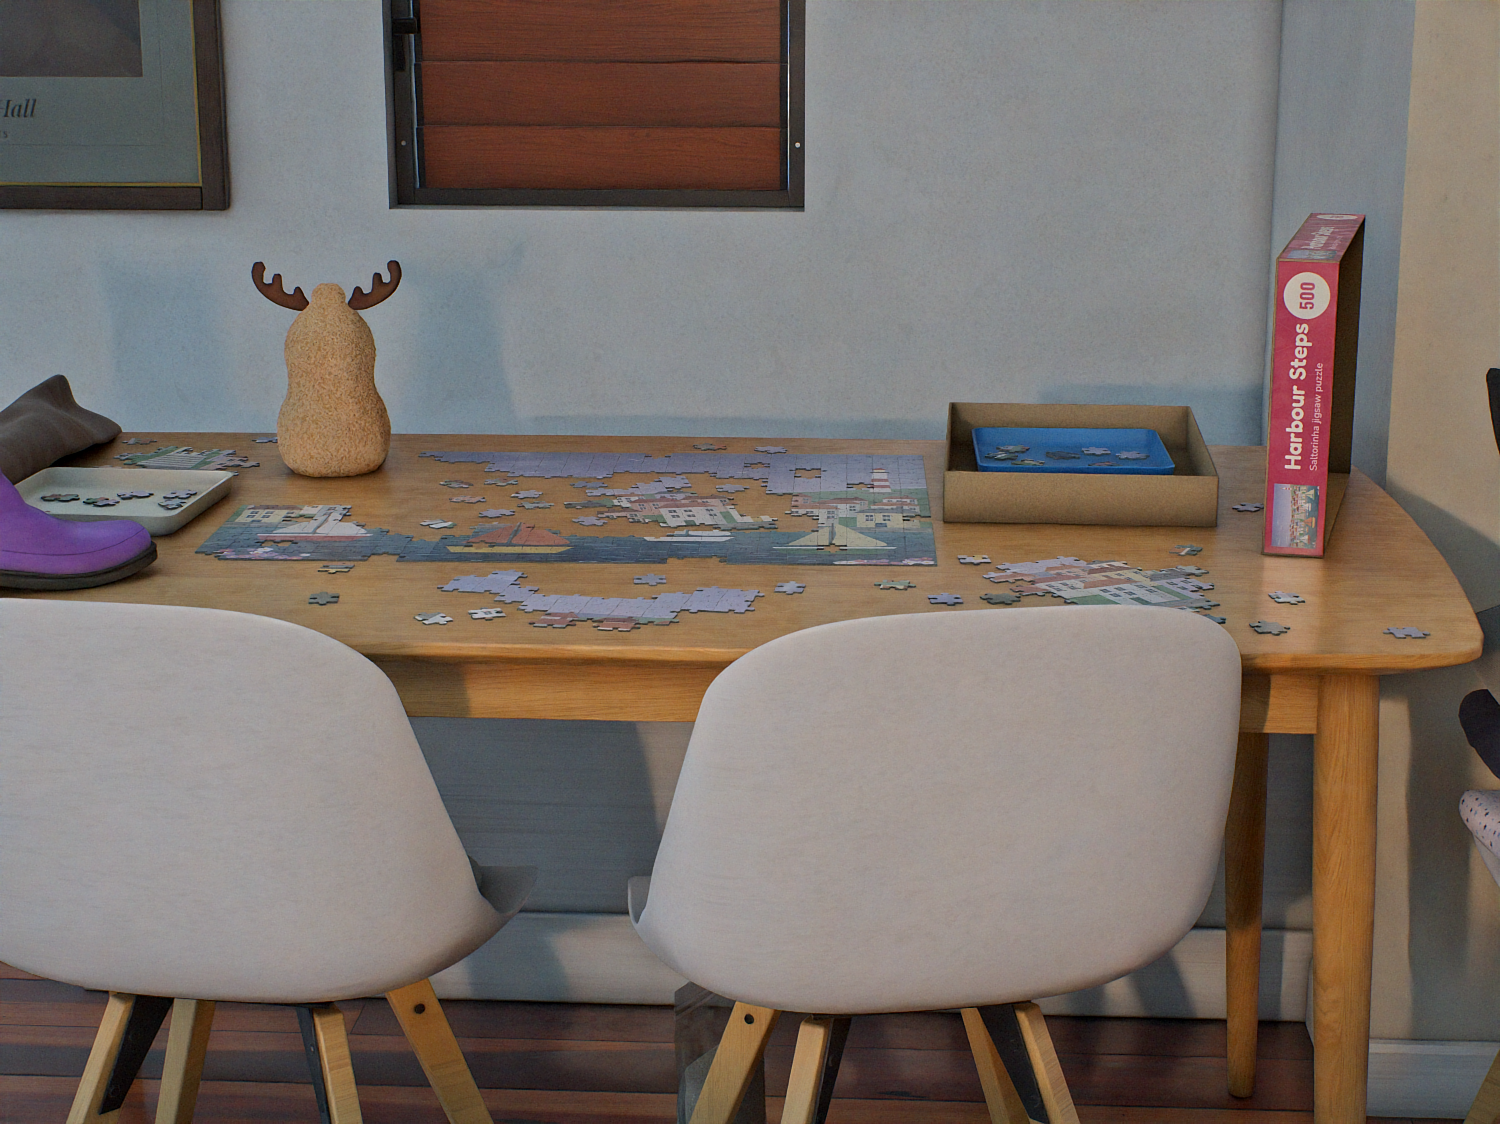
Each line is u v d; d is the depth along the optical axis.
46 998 3.199
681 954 2.037
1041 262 3.652
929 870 1.961
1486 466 2.708
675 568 2.297
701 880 1.977
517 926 3.162
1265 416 3.646
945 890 1.973
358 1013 3.155
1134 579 2.251
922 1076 2.984
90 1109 2.187
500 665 2.164
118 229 3.725
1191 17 3.556
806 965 2.001
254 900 1.992
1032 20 3.570
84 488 2.603
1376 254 2.794
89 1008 3.170
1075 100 3.593
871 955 1.997
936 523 2.466
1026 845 1.967
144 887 2.000
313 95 3.659
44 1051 3.050
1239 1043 2.907
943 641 1.867
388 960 2.041
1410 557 2.335
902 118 3.615
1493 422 2.354
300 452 2.652
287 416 2.659
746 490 2.606
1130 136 3.601
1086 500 2.453
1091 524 2.459
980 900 1.984
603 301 3.706
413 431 3.771
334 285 2.653
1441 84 2.615
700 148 3.721
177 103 3.658
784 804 1.922
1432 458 2.710
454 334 3.731
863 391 3.714
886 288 3.675
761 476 2.662
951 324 3.682
